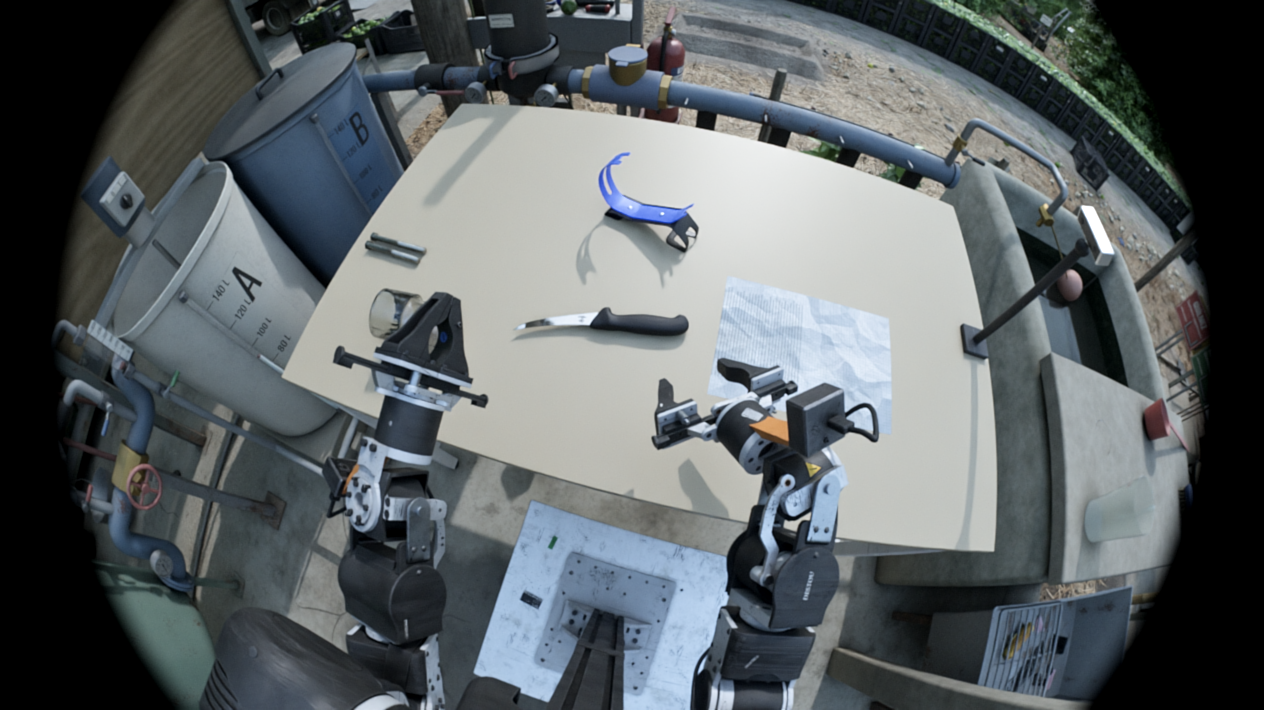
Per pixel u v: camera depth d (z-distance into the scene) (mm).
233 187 697
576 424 572
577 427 570
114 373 618
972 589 1108
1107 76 3865
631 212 714
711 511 523
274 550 1132
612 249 701
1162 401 513
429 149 831
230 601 1002
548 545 801
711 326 640
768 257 701
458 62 1507
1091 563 438
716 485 538
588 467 547
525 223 726
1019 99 3005
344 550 1169
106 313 476
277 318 881
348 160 991
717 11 2978
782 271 689
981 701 422
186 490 770
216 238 631
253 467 1262
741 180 785
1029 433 680
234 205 690
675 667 696
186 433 1159
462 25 1380
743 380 489
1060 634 747
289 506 1214
